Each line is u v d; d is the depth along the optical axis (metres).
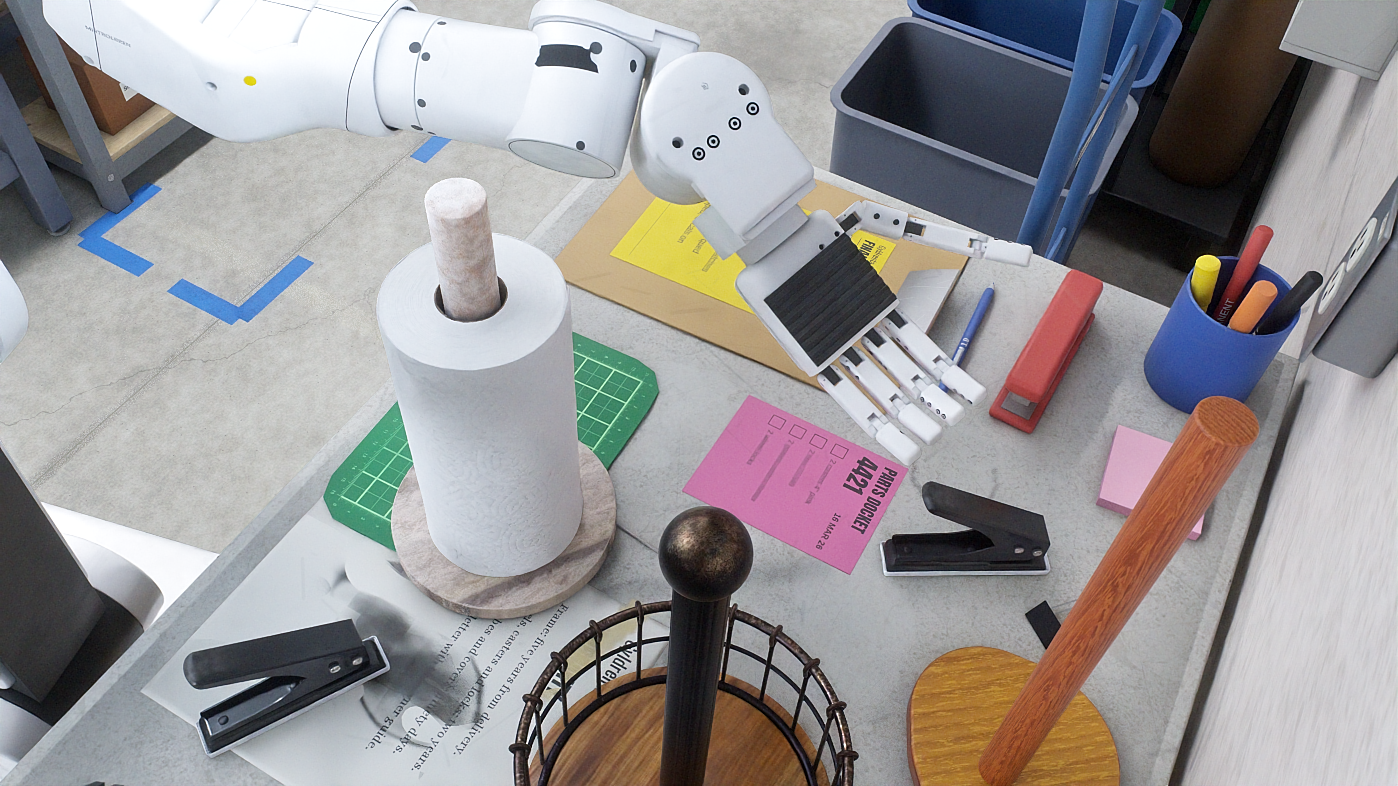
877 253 1.046
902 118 1.998
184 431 1.987
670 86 0.715
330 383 2.065
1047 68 1.805
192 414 2.009
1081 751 0.754
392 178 2.401
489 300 0.656
